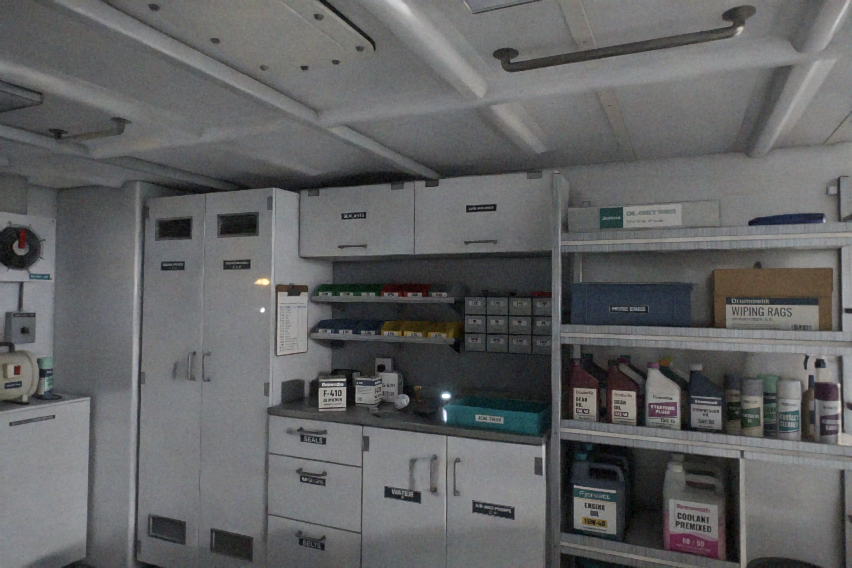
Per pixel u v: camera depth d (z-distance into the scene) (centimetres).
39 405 265.6
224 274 260.3
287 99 161.4
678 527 184.3
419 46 121.4
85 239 297.3
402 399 240.8
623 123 184.5
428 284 268.4
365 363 281.9
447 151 222.5
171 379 271.8
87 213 297.3
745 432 178.7
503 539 201.9
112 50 133.1
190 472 264.9
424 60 128.7
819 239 168.8
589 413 197.8
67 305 301.5
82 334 295.8
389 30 114.3
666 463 225.8
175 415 270.0
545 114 176.7
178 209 273.5
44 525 267.3
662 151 219.8
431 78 148.5
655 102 165.1
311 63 135.6
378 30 121.4
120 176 274.8
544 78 145.8
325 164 246.2
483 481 205.7
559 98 162.5
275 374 250.8
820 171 207.9
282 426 243.0
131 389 279.9
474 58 135.1
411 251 241.7
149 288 279.8
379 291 259.3
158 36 121.9
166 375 273.2
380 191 248.8
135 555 280.6
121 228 286.3
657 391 189.0
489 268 257.1
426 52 124.4
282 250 255.7
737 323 183.1
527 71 143.3
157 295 277.4
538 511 197.2
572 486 199.1
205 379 263.0
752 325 181.3
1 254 268.6
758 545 212.1
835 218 205.5
